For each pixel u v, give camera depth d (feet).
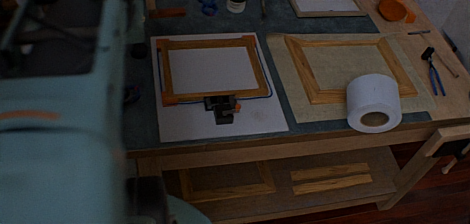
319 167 5.997
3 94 0.526
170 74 3.871
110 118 0.594
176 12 4.459
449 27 6.695
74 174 0.441
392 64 4.391
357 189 5.835
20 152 0.431
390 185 5.949
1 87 0.537
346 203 5.853
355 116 3.586
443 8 6.518
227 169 5.774
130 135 3.427
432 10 6.512
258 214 5.406
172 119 3.568
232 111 3.543
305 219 6.207
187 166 3.754
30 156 0.432
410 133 4.167
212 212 5.326
